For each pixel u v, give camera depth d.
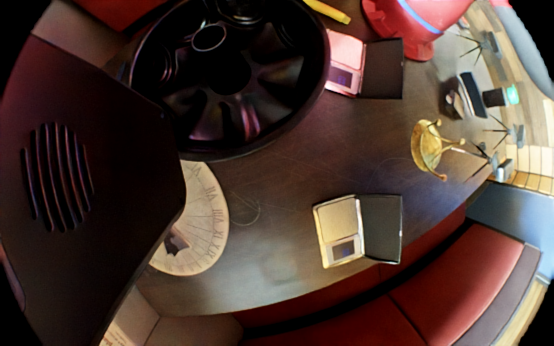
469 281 0.330
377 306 0.514
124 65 0.225
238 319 0.646
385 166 0.281
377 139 0.274
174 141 0.089
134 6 0.285
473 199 0.868
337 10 0.236
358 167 0.279
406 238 0.305
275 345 0.500
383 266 0.631
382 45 0.213
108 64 0.223
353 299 0.661
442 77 0.260
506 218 0.468
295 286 0.306
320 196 0.283
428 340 0.258
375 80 0.229
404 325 0.369
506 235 0.325
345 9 0.235
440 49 0.248
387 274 0.640
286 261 0.297
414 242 0.625
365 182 0.283
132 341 0.186
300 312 0.645
